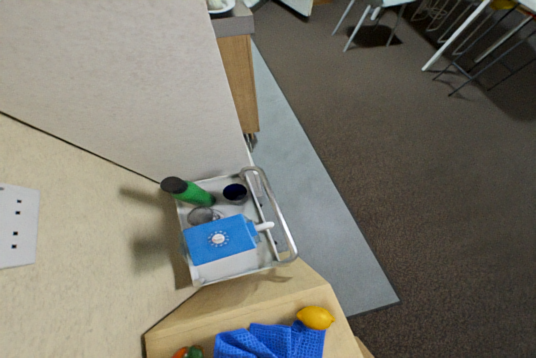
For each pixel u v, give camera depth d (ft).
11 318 0.719
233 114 1.325
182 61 0.876
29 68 0.758
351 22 7.281
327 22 7.260
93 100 0.964
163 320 1.402
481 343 3.465
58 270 0.927
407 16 7.488
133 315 1.243
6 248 0.717
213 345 1.196
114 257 1.269
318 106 5.617
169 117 1.207
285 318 1.256
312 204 4.445
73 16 0.639
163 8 0.674
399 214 4.380
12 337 0.704
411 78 6.131
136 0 0.637
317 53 6.548
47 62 0.752
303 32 6.998
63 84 0.851
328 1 7.698
